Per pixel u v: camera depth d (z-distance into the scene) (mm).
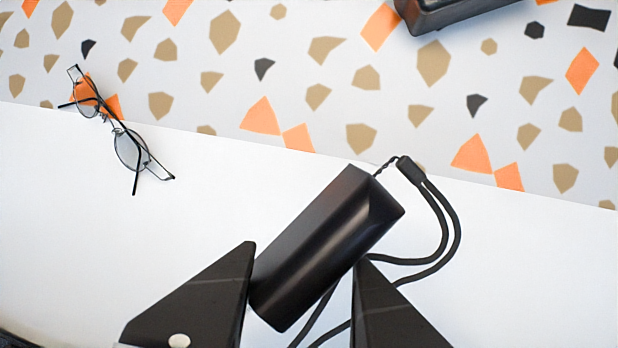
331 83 304
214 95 315
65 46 329
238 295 114
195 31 314
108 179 333
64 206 340
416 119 299
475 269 302
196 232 326
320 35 302
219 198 322
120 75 324
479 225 300
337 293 316
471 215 300
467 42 290
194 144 321
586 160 285
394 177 305
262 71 310
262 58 309
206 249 326
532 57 284
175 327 98
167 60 318
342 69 302
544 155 289
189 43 315
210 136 319
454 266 304
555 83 284
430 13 240
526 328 300
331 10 300
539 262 296
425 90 296
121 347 79
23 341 360
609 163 282
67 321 350
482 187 297
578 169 286
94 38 325
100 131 331
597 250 289
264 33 307
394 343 104
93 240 339
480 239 300
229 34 311
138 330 94
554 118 286
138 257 334
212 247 325
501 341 303
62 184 339
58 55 330
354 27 299
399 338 106
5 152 346
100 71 326
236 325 105
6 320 361
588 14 276
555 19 280
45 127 338
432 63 294
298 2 302
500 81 289
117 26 321
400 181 304
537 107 287
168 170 325
